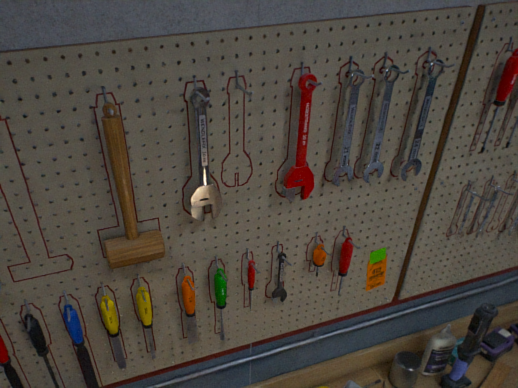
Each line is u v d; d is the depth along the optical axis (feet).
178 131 2.560
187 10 2.284
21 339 3.046
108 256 2.652
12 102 2.185
